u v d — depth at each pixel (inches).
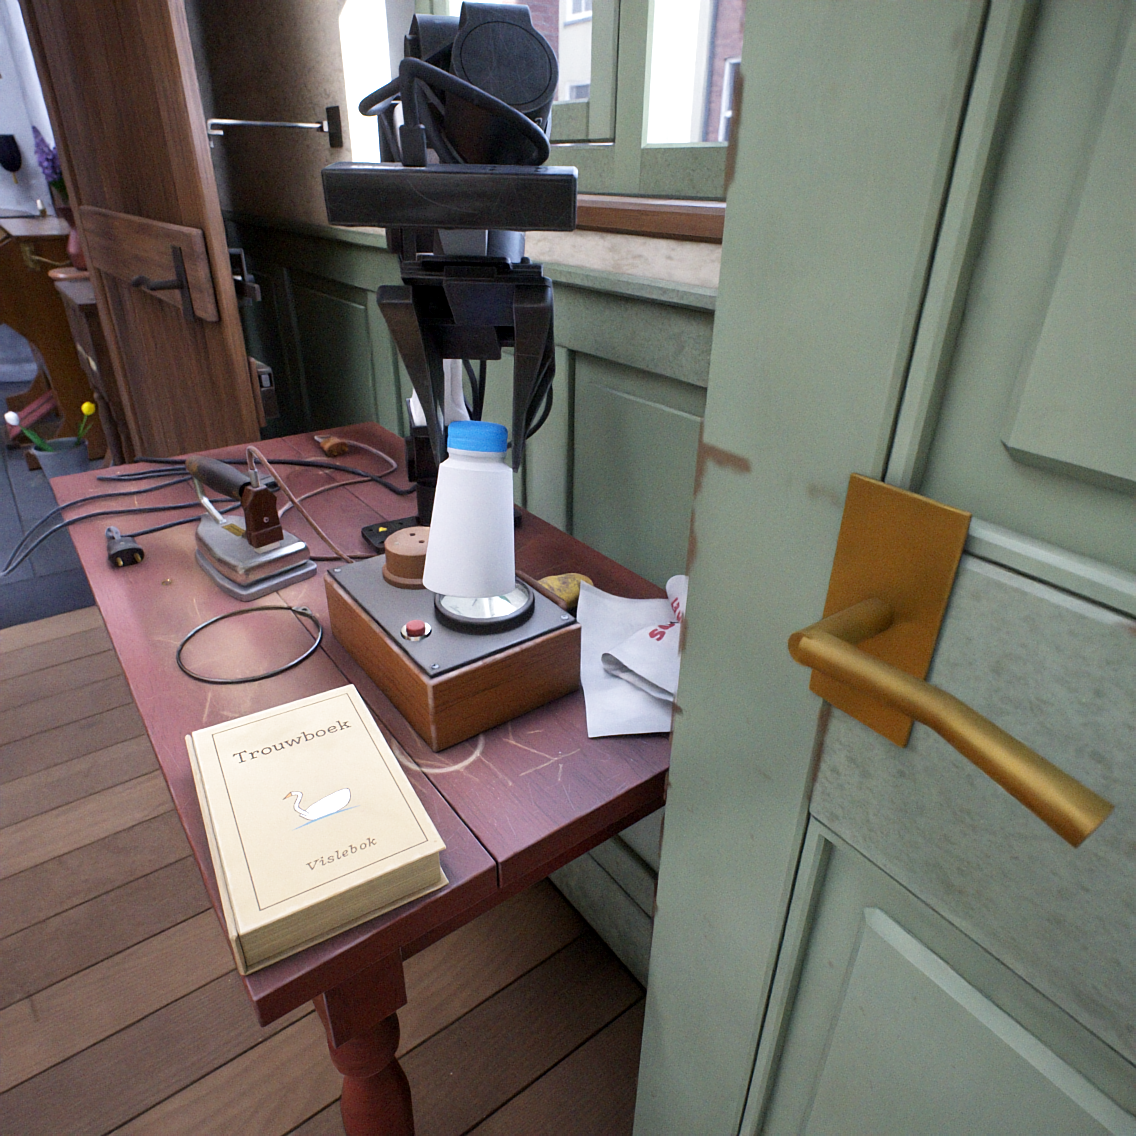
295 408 75.41
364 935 18.30
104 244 67.54
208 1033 45.61
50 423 150.74
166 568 34.84
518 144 16.48
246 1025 46.06
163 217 52.95
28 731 69.62
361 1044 23.15
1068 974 12.51
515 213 14.65
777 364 14.21
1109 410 10.20
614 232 31.97
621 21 35.29
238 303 49.49
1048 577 11.29
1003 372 11.53
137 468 46.27
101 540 37.34
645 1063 26.69
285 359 74.72
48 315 121.87
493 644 24.30
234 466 46.80
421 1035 45.66
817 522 14.38
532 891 54.90
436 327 18.63
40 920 52.25
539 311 16.61
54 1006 46.94
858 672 11.67
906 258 11.68
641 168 36.75
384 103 23.62
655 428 34.10
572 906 54.21
